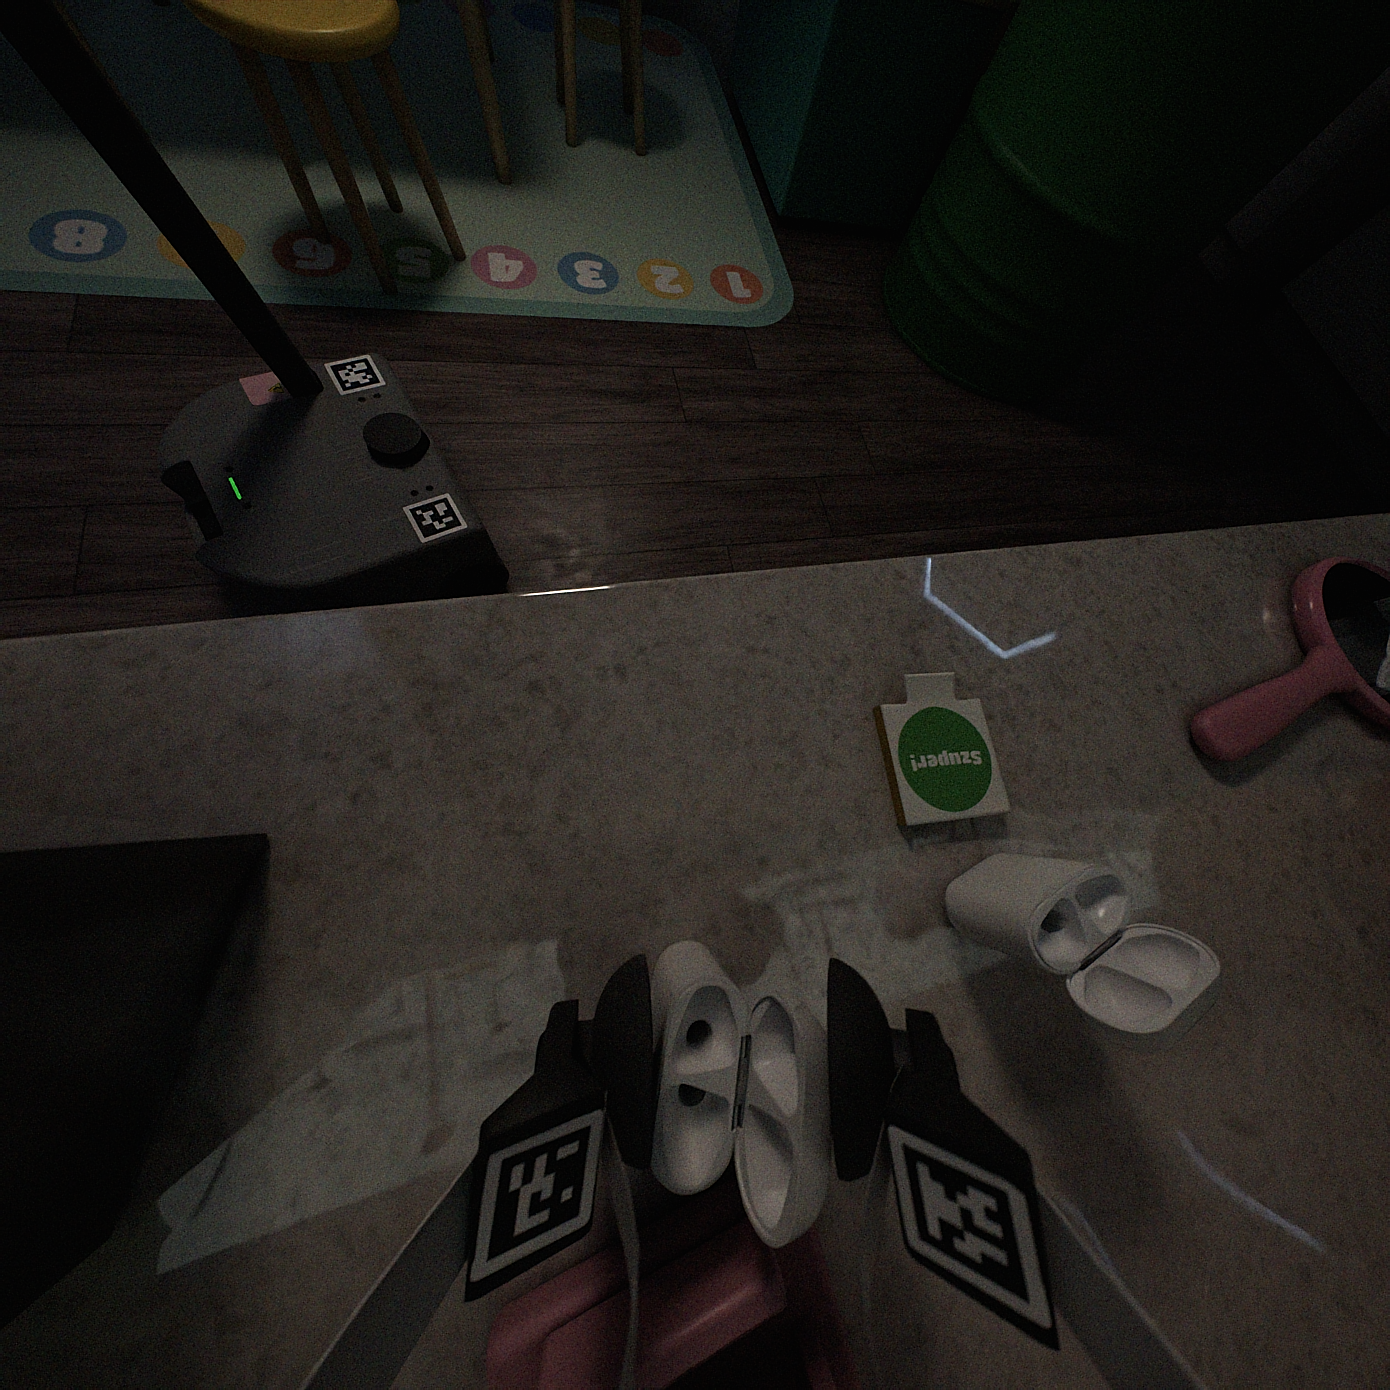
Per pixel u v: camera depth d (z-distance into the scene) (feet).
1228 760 0.661
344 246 2.750
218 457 1.705
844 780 0.561
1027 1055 0.507
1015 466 3.360
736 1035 0.344
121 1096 0.328
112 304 2.356
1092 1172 0.485
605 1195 0.402
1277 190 4.244
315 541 1.684
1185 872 0.618
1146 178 2.335
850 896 0.521
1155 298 4.504
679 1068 0.332
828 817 0.543
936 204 3.032
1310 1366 0.471
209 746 0.443
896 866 0.542
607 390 2.824
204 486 1.664
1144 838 0.621
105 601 1.954
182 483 1.746
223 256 1.413
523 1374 0.334
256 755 0.448
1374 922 0.655
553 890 0.464
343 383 1.899
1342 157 3.882
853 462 3.052
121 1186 0.338
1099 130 2.280
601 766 0.509
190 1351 0.332
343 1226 0.365
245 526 1.651
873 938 0.512
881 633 0.636
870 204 3.620
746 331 3.223
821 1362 0.349
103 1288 0.332
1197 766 0.676
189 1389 0.326
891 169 3.430
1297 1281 0.493
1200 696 0.719
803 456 2.981
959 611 0.674
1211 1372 0.452
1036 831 0.592
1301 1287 0.492
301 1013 0.398
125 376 2.258
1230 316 4.699
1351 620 0.797
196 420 1.730
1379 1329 0.495
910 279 3.340
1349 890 0.664
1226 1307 0.472
